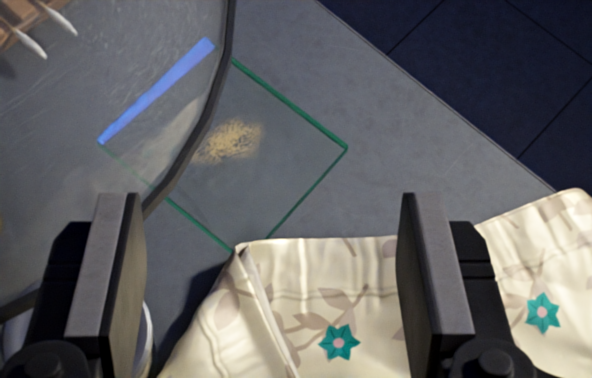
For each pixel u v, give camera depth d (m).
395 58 1.666
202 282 0.534
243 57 0.598
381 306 0.531
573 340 0.534
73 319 0.140
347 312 0.531
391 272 0.536
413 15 1.707
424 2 1.721
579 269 0.554
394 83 0.599
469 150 0.583
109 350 0.139
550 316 0.540
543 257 0.555
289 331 0.524
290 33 0.609
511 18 1.721
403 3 1.717
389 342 0.524
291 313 0.528
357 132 0.582
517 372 0.132
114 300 0.143
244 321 0.515
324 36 0.610
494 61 1.680
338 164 0.572
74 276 0.153
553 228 0.563
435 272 0.150
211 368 0.503
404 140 0.583
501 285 0.546
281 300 0.531
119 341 0.147
